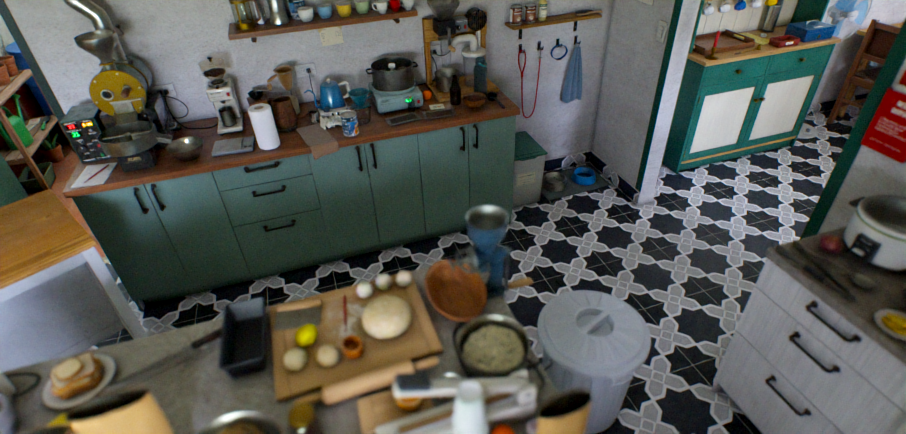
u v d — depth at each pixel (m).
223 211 2.789
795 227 3.373
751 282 2.982
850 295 1.644
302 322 1.653
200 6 2.703
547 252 3.280
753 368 2.103
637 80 3.357
